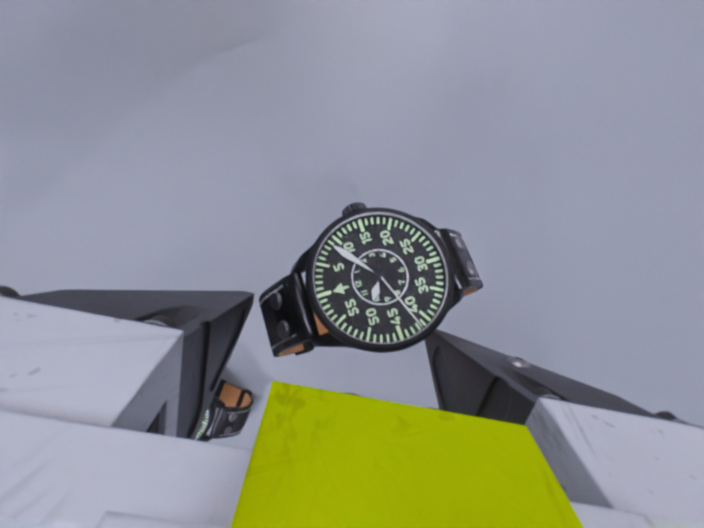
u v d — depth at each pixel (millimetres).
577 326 302
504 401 76
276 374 289
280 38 308
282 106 304
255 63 305
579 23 320
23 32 299
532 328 301
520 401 69
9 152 292
